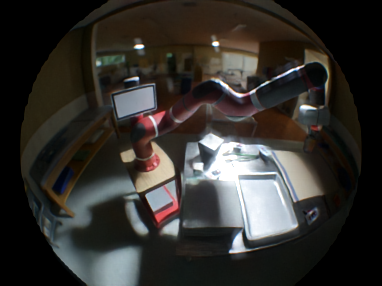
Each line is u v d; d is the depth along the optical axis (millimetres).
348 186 926
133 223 1221
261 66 5441
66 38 634
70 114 1656
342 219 718
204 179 550
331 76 1279
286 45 2959
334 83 1347
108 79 7704
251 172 714
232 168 740
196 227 389
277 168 735
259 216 497
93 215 1200
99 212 1251
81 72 1653
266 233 423
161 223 1256
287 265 716
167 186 1651
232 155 830
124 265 822
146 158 878
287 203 516
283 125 3238
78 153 1649
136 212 1332
